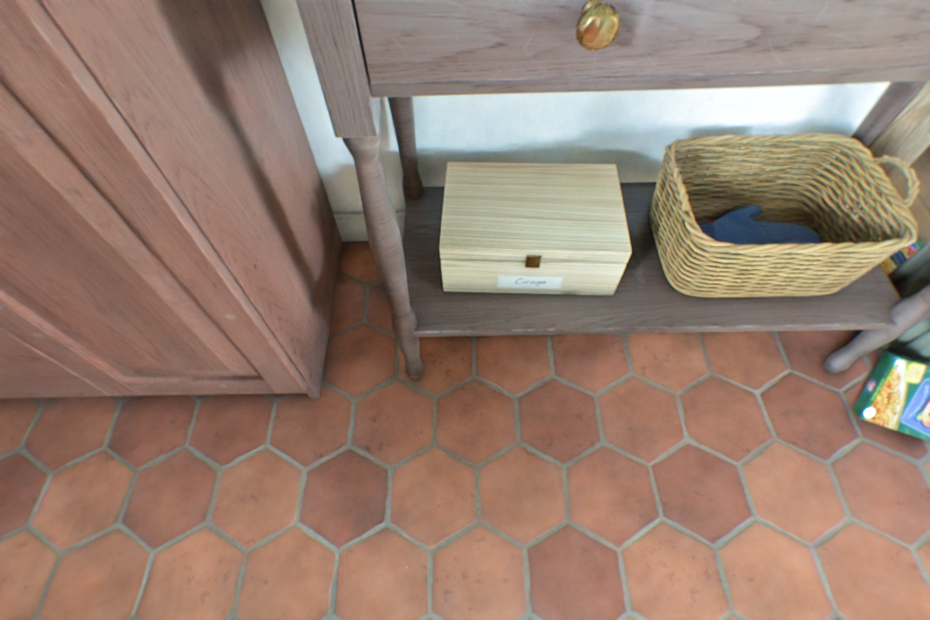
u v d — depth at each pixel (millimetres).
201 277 612
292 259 857
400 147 905
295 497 892
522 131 952
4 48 370
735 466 900
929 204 1222
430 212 985
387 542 848
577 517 861
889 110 840
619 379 997
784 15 396
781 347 1025
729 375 995
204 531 866
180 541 858
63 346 762
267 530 864
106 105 421
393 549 842
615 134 958
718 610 783
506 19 398
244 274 671
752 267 771
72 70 386
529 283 848
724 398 969
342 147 982
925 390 874
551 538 845
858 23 403
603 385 991
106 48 421
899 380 883
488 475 904
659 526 850
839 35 411
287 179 838
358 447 938
